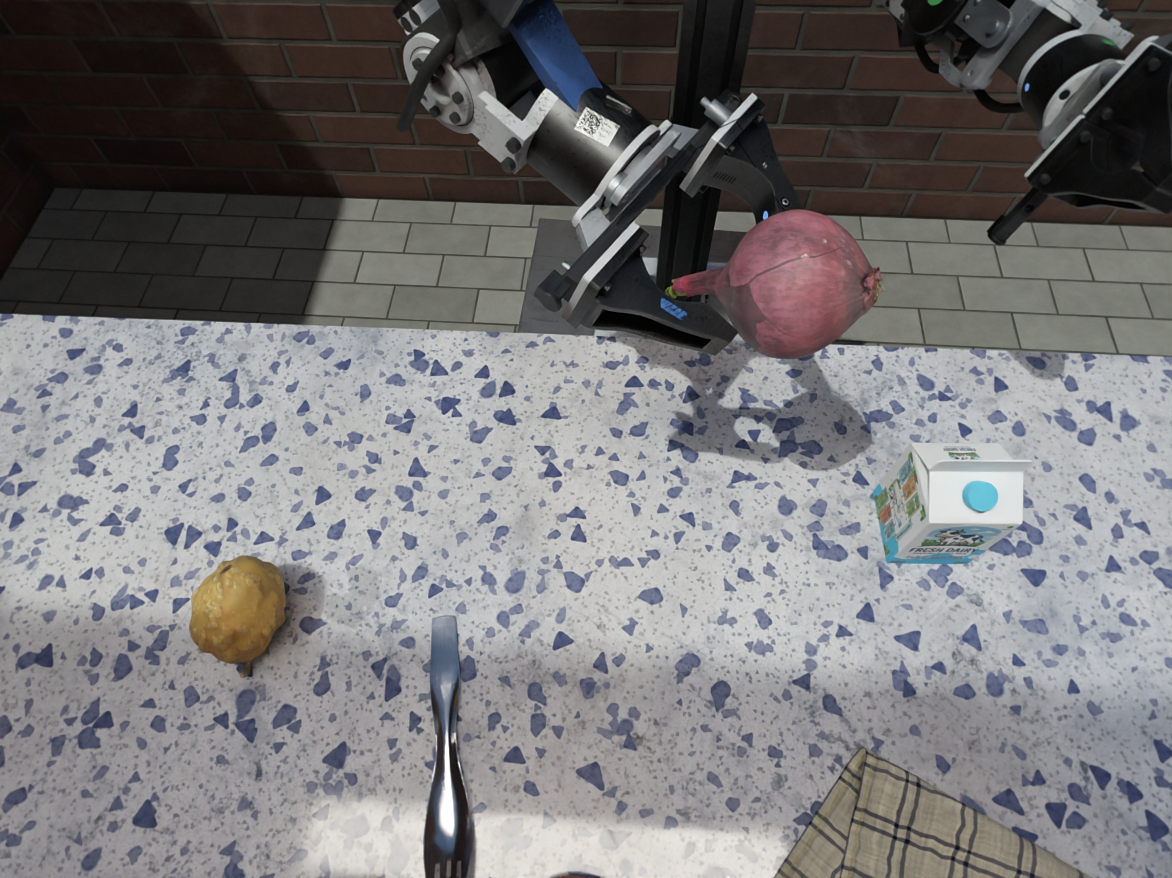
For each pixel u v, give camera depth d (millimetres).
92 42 1555
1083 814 471
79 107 1708
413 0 398
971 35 519
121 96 1670
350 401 643
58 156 1847
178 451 625
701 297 993
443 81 370
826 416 618
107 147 1807
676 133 375
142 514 598
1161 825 466
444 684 522
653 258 1121
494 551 571
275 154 1780
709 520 577
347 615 551
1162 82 393
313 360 666
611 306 352
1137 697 503
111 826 488
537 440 617
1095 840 464
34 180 1877
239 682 530
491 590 556
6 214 1799
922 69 1447
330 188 1861
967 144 1587
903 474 523
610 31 1435
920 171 1659
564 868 467
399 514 589
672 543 569
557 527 579
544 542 573
